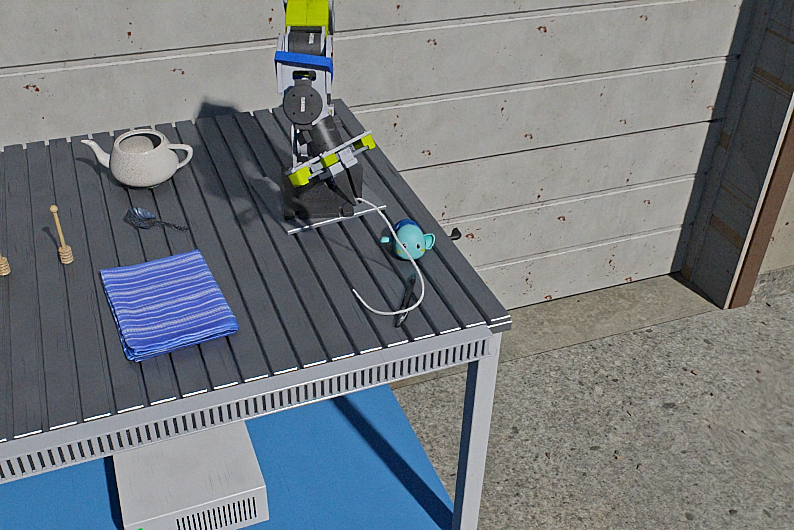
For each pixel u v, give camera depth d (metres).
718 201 2.626
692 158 2.574
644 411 2.328
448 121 2.178
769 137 2.373
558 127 2.319
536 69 2.184
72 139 1.775
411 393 2.360
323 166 1.290
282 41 1.259
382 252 1.490
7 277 1.402
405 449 1.894
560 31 2.145
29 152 1.724
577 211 2.527
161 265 1.402
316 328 1.302
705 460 2.190
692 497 2.092
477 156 2.276
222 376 1.207
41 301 1.334
